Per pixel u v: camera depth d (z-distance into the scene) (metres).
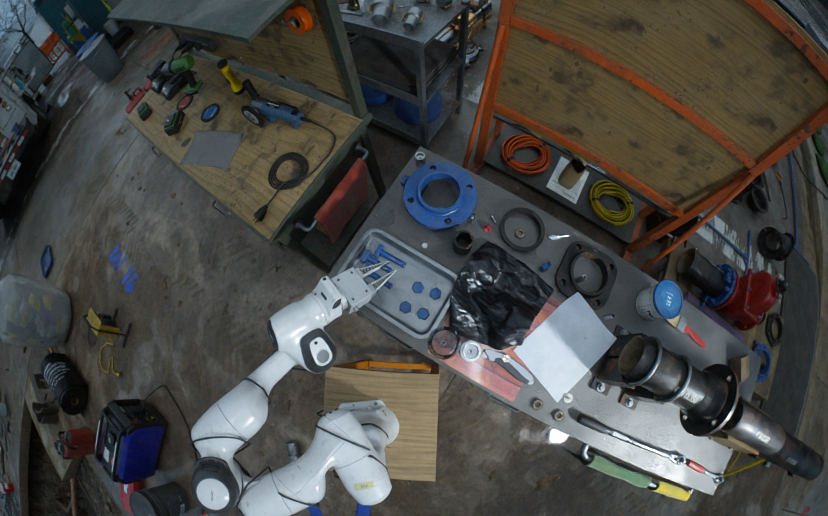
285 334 0.625
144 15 0.671
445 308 0.885
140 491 1.070
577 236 0.984
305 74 1.065
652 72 0.831
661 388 0.634
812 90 0.408
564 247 0.974
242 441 0.520
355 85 0.982
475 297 0.907
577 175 1.733
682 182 1.121
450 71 1.673
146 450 1.291
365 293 0.773
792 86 0.465
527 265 0.959
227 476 0.432
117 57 2.766
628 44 0.805
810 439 1.169
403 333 0.905
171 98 1.259
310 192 1.057
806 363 1.423
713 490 0.653
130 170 2.216
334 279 0.763
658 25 0.677
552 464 1.464
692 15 0.570
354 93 1.003
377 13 1.224
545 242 0.981
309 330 0.664
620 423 0.788
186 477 1.408
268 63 1.120
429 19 1.306
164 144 1.162
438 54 1.599
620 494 1.357
